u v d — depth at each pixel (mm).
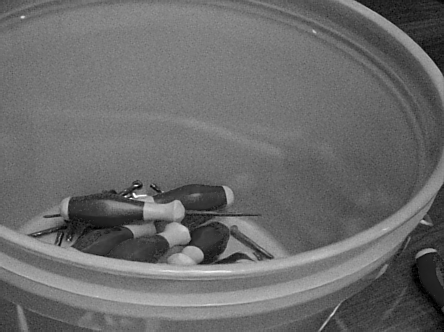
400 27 999
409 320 634
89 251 568
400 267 679
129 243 554
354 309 636
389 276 669
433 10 1052
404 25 1005
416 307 645
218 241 618
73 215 607
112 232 595
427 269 648
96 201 605
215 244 615
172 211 606
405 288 660
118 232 599
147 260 551
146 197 645
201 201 643
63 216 611
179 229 600
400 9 1039
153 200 640
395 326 627
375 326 625
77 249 565
